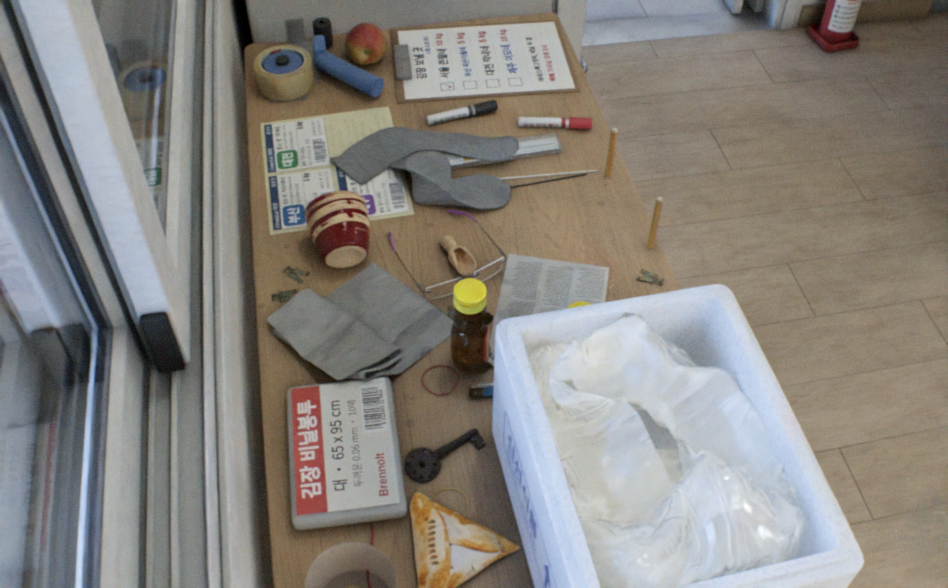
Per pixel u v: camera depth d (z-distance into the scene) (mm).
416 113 1643
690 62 2993
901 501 1977
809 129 2785
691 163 2675
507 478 1152
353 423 1194
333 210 1361
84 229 821
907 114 2844
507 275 1398
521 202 1501
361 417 1201
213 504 889
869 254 2453
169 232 996
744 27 3124
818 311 2323
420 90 1681
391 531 1130
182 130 1132
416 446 1208
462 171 1547
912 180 2646
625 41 3062
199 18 1415
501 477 1180
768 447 1013
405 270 1404
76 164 768
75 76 702
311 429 1188
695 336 1143
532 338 1075
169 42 1175
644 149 2712
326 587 1080
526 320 1064
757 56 3023
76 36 678
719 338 1104
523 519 1082
